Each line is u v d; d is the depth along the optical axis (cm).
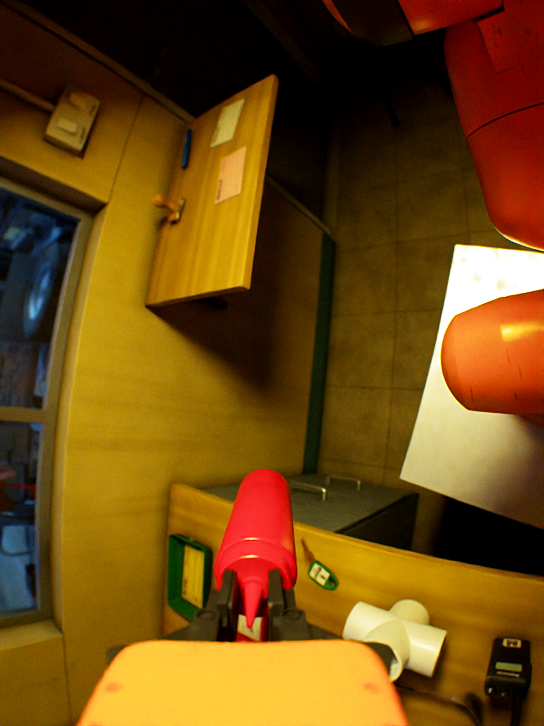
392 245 144.4
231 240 68.9
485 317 28.4
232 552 20.4
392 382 136.7
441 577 49.2
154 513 87.0
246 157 70.9
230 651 11.0
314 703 8.2
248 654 10.8
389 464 132.2
